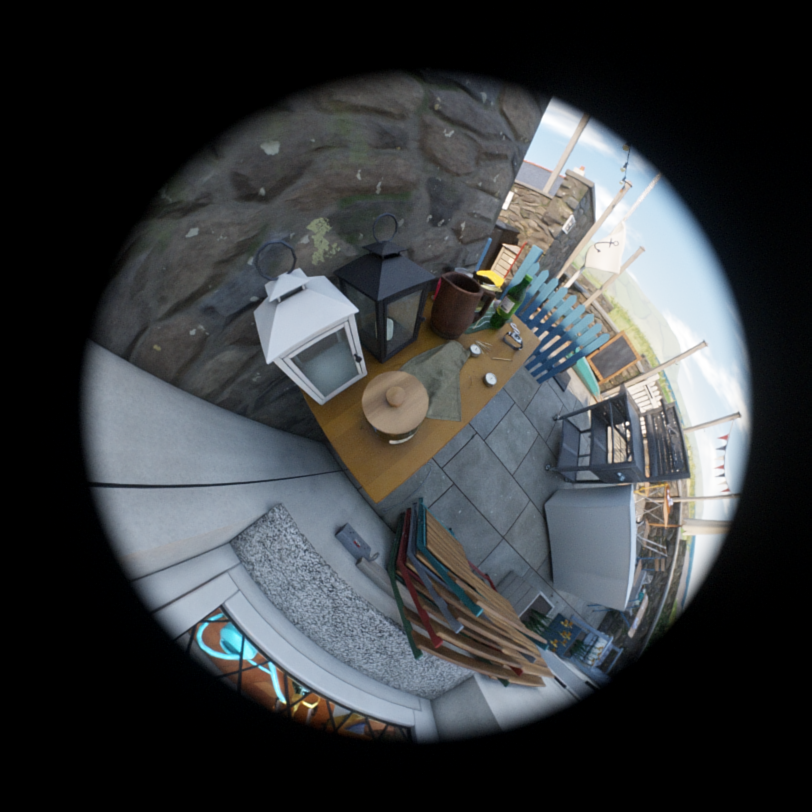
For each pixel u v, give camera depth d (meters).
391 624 0.205
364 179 0.134
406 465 0.341
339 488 0.793
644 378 1.156
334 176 0.107
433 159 0.131
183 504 0.085
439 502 1.101
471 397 0.424
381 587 0.360
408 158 0.119
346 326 0.227
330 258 0.250
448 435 0.378
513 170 0.174
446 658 0.112
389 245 0.201
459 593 0.226
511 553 0.997
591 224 0.691
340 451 0.327
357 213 0.193
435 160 0.134
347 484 0.955
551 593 0.818
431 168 0.151
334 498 0.652
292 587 0.198
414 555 0.504
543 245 0.788
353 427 0.350
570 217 0.474
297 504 0.389
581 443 1.520
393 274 0.227
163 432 0.094
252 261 0.145
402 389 0.226
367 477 0.319
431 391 0.404
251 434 0.377
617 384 1.668
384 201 0.194
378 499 0.307
